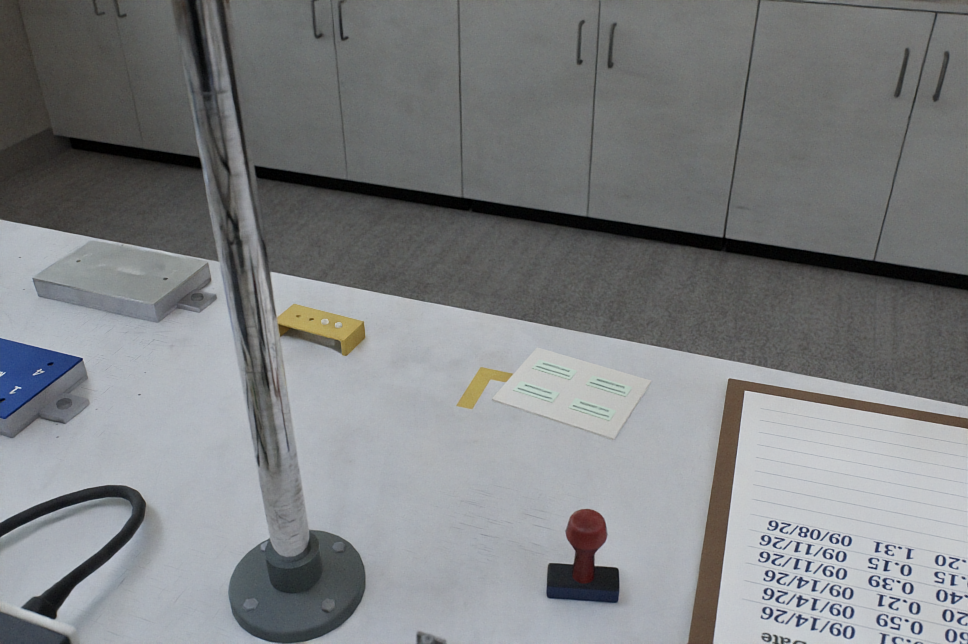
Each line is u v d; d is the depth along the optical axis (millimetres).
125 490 535
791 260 2497
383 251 2568
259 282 380
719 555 501
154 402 628
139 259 766
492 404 624
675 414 613
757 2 2139
